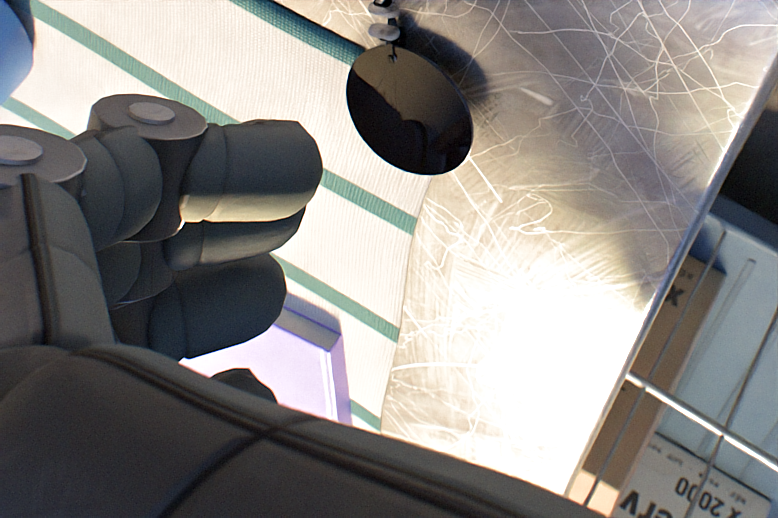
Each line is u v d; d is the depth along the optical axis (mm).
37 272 124
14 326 117
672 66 344
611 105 364
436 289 465
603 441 1289
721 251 1444
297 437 101
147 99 174
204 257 196
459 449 524
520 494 98
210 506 95
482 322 462
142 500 96
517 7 360
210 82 458
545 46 363
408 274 468
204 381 108
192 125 170
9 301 121
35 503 97
